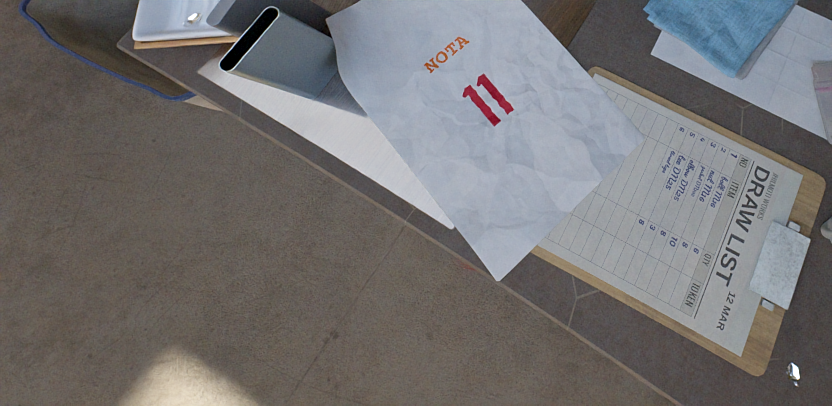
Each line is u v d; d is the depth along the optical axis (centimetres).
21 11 133.4
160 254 154.5
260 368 147.0
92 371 146.2
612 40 76.9
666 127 73.0
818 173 72.2
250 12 62.9
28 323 149.2
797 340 66.2
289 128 71.8
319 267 154.4
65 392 144.9
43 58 170.0
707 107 74.4
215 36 71.6
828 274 68.5
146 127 164.6
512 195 69.7
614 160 71.2
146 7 71.6
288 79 66.2
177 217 157.5
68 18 143.6
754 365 65.0
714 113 74.2
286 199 159.6
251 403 144.7
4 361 146.7
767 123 74.0
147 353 147.6
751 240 69.0
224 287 152.4
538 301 66.5
